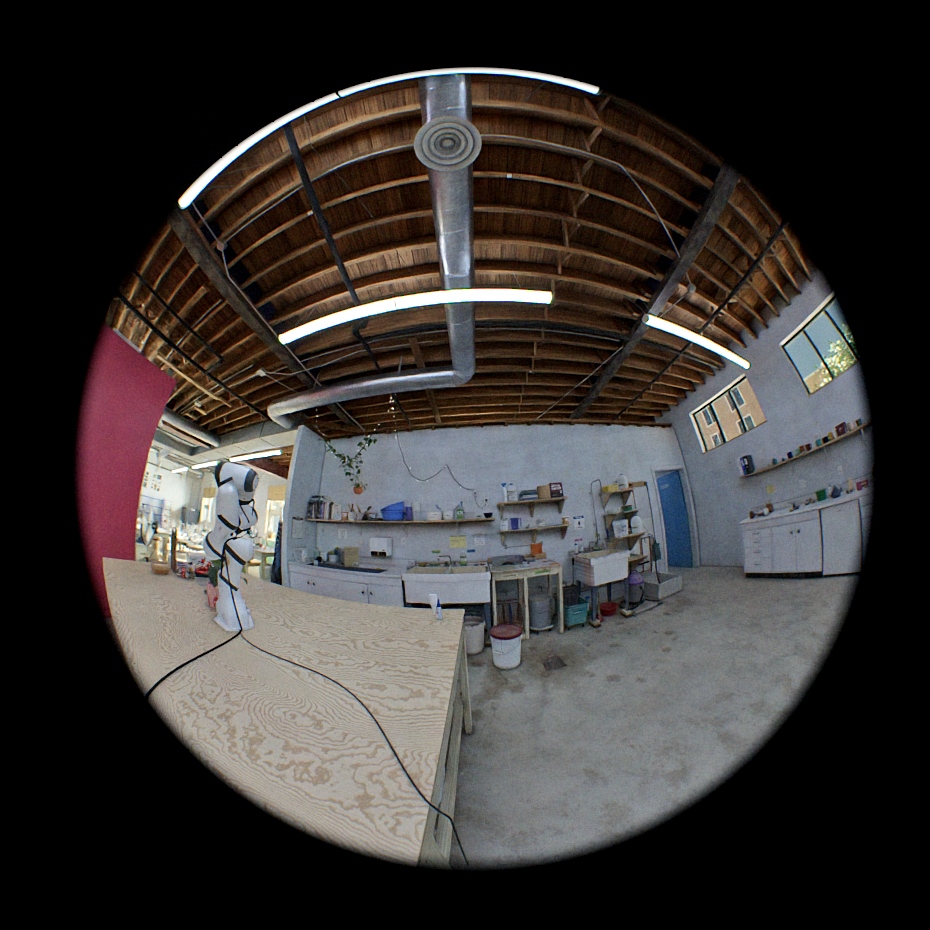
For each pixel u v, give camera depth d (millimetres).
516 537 2901
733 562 1809
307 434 2841
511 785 301
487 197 837
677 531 3195
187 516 4570
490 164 555
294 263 1016
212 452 2842
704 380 2388
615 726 523
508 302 1909
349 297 1603
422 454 3281
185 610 263
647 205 571
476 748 574
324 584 2117
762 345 1016
